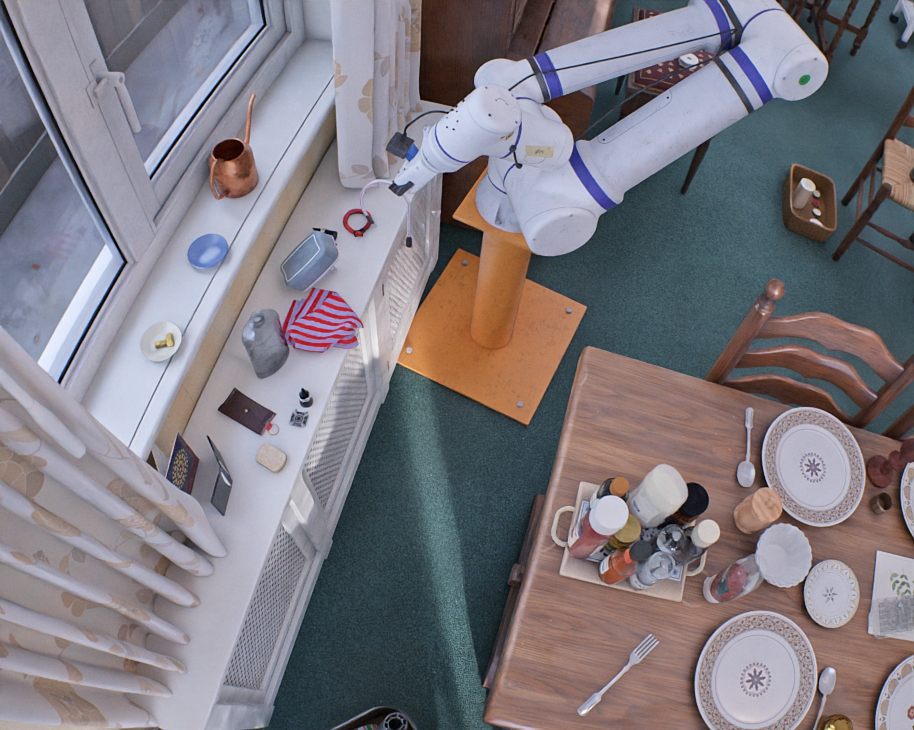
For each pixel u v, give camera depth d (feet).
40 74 2.747
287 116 5.070
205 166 4.664
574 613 3.930
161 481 3.222
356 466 6.695
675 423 4.502
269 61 5.062
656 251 8.231
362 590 6.340
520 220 4.813
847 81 10.316
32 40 2.569
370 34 4.111
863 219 7.526
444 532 6.625
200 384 4.648
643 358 7.553
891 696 3.584
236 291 4.823
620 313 7.804
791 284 8.125
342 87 4.450
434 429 7.099
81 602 3.081
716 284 8.055
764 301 4.045
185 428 4.562
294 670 5.963
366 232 5.331
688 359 7.570
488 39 5.642
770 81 3.868
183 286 4.345
